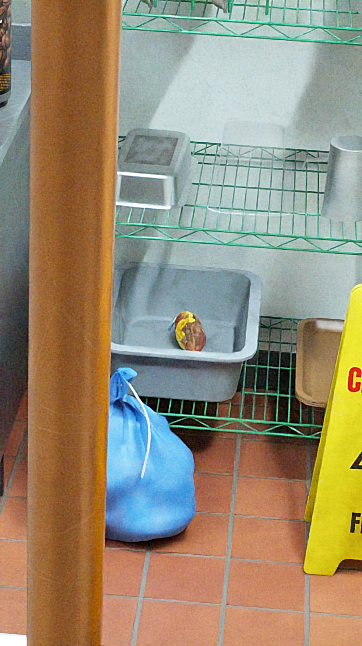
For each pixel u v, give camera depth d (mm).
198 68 3547
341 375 3050
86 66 376
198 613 3046
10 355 3340
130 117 3609
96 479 430
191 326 3550
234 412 3759
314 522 3143
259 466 3544
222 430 3337
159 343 3610
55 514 430
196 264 3753
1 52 3182
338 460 3101
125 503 3169
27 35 3520
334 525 3142
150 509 3188
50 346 409
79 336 407
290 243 3711
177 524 3199
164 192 3228
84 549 436
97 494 432
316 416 3761
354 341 3028
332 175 3191
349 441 3088
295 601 3096
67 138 383
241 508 3386
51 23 373
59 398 414
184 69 3551
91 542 437
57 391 414
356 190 3184
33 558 442
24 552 3200
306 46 3507
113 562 3184
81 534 434
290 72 3535
